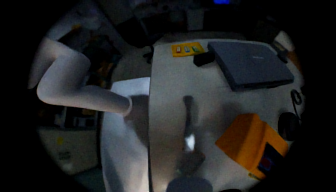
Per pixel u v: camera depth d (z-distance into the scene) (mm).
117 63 1681
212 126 142
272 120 95
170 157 130
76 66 110
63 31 467
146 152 226
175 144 143
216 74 191
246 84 133
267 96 123
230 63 162
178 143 142
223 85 174
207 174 92
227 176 75
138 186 150
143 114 296
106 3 909
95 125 936
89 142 714
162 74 232
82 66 126
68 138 457
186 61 235
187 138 122
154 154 140
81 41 904
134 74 1337
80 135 631
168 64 245
